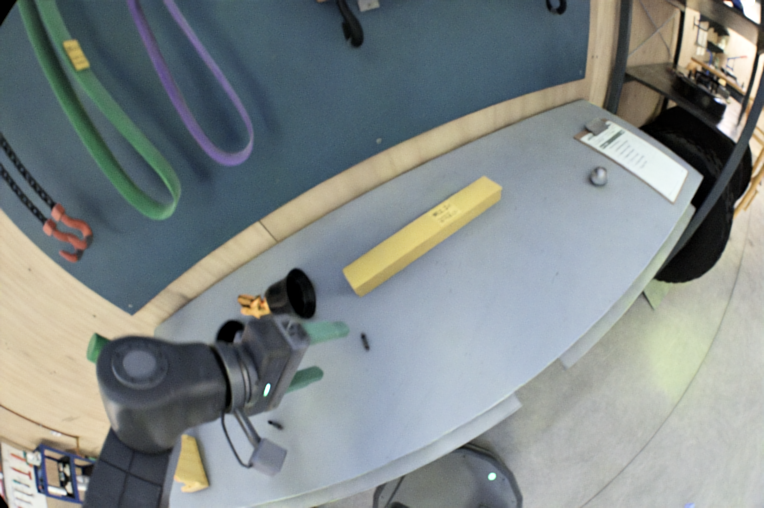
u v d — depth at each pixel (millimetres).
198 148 353
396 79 434
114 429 94
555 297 358
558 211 443
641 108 930
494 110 599
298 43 315
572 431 832
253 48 287
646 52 614
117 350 115
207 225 459
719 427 436
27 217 165
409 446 296
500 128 653
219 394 163
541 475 766
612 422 780
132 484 79
